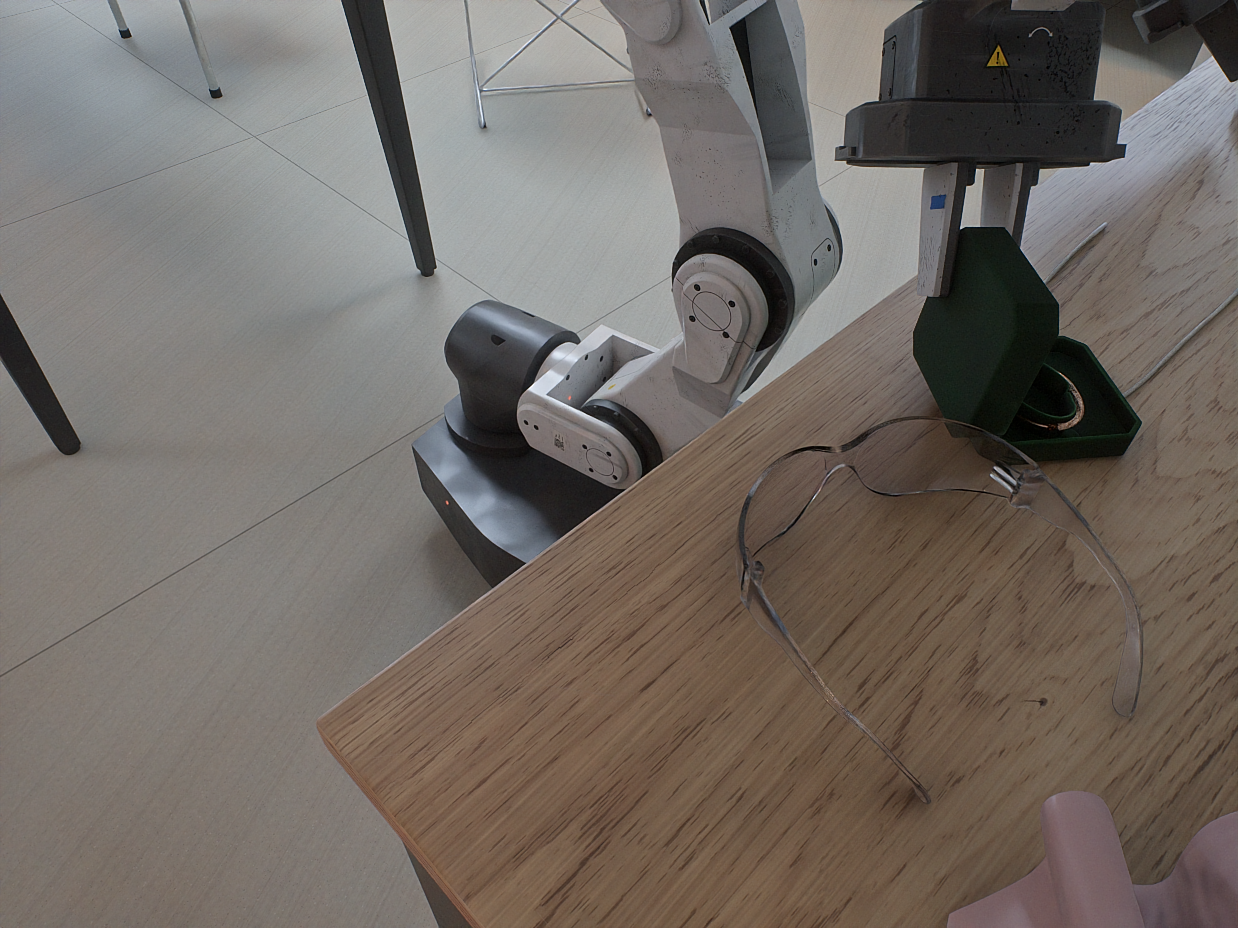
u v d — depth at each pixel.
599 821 0.333
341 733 0.357
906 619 0.393
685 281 0.965
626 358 1.360
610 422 1.218
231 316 1.923
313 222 2.170
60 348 1.849
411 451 1.652
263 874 1.149
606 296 1.972
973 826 0.333
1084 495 0.442
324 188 2.276
